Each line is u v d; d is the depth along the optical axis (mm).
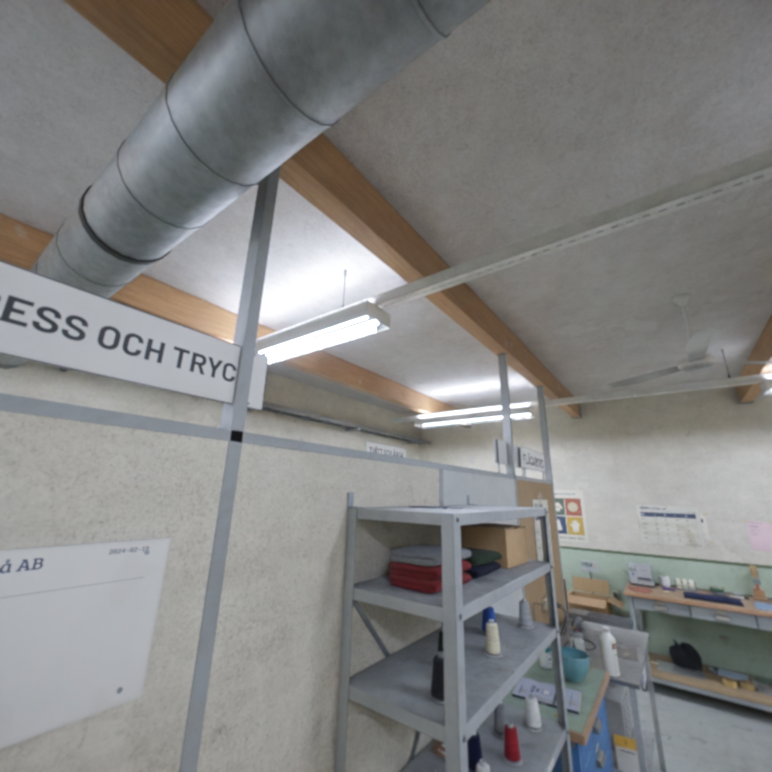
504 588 1239
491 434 6058
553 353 3601
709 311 2731
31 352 685
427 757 1327
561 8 1060
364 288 2538
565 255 2140
